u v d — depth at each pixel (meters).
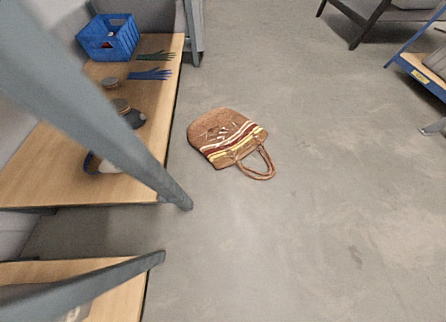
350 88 1.196
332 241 0.643
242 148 0.806
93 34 0.909
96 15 0.949
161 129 0.643
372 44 1.592
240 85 1.207
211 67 1.342
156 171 0.291
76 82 0.128
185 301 0.542
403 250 0.628
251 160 0.848
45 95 0.113
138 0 0.999
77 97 0.128
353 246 0.634
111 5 1.015
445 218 0.694
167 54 0.972
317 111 1.057
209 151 0.801
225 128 0.867
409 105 1.096
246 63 1.380
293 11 2.093
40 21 0.102
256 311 0.530
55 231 0.656
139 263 0.412
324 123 0.998
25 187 0.506
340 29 1.787
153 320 0.517
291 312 0.529
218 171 0.811
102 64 0.906
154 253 0.541
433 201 0.734
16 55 0.089
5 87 0.106
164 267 0.593
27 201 0.482
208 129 0.851
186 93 1.151
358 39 1.427
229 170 0.814
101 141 0.171
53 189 0.503
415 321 0.519
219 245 0.633
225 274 0.583
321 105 1.090
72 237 0.645
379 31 1.764
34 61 0.098
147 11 1.049
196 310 0.530
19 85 0.105
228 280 0.573
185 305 0.537
